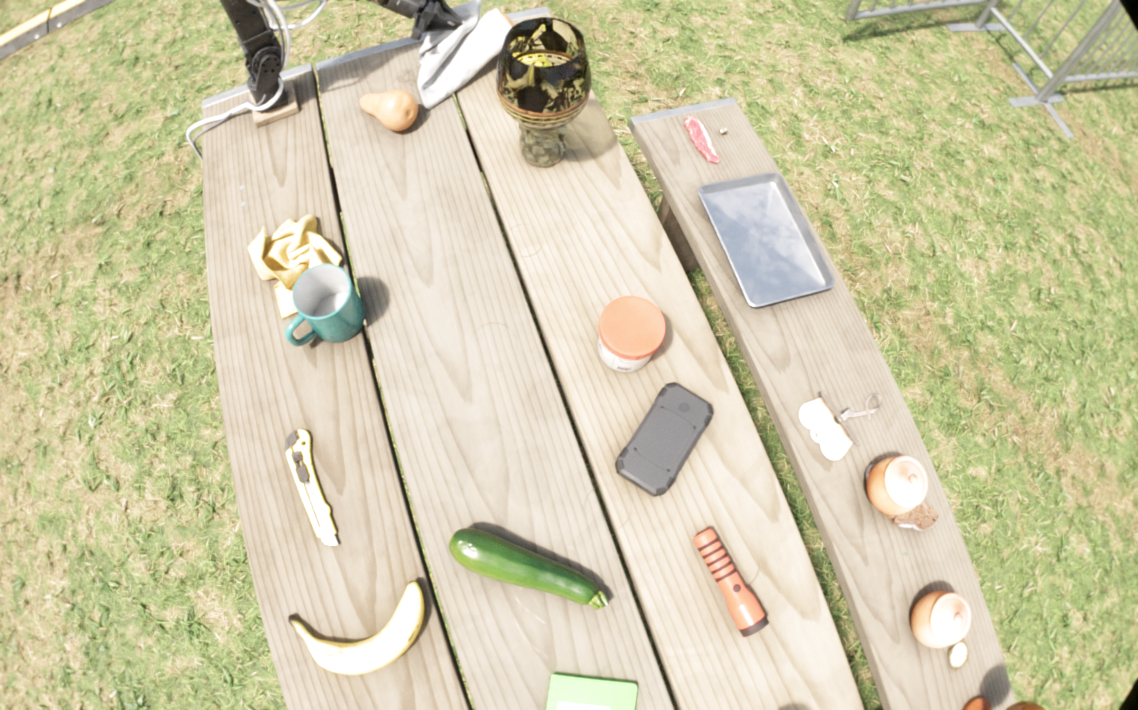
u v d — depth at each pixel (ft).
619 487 2.550
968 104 6.762
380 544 2.441
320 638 2.287
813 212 5.991
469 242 2.975
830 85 6.743
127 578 4.515
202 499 4.819
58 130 6.475
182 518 4.748
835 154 6.318
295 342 2.615
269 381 2.693
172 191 6.019
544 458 2.591
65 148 6.340
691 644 2.310
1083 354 5.480
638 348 2.515
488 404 2.675
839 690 2.222
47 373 5.200
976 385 5.325
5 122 6.621
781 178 4.217
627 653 2.298
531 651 2.297
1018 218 6.130
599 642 2.314
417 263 2.928
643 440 2.537
